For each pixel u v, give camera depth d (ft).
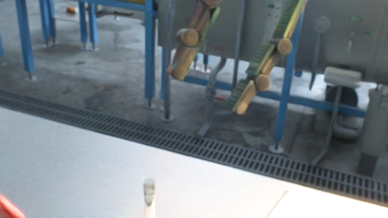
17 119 1.915
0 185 1.473
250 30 7.267
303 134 8.033
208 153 7.221
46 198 1.422
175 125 8.098
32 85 9.475
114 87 9.608
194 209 1.409
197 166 1.643
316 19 6.530
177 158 1.688
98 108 8.593
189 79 8.163
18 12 8.999
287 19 1.292
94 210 1.379
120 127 7.897
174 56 1.226
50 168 1.581
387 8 6.281
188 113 8.596
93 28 11.599
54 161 1.624
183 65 1.204
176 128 7.992
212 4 1.195
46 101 8.763
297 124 8.398
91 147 1.730
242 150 7.383
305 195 1.510
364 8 6.445
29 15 15.069
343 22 6.641
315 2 6.680
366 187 6.566
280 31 1.305
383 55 6.611
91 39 11.771
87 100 8.910
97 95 9.165
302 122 8.490
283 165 7.000
